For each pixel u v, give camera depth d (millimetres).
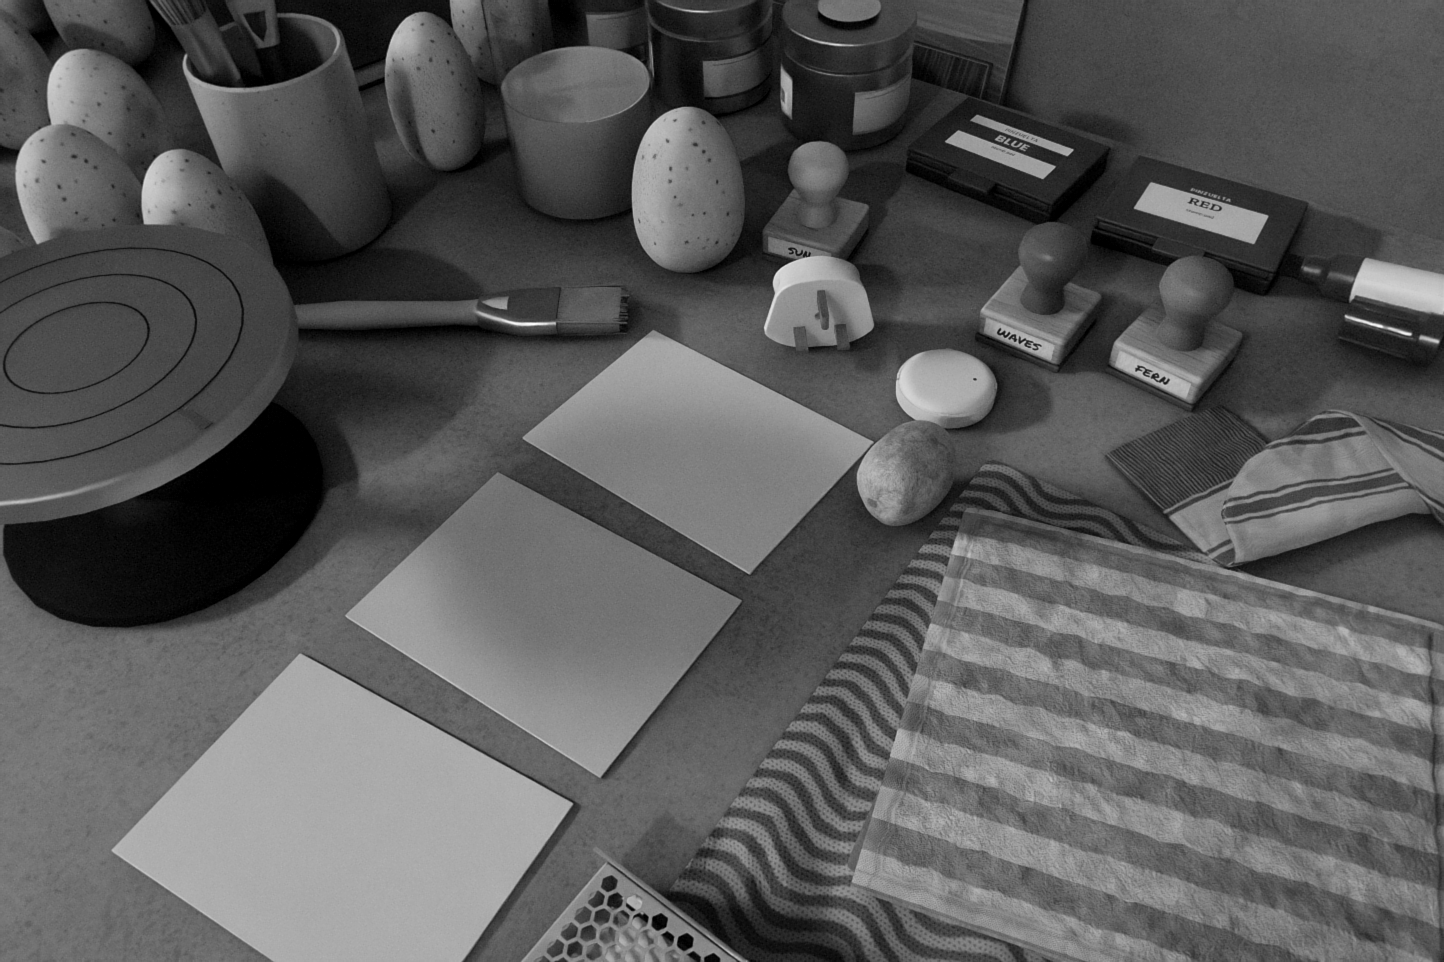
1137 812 452
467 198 751
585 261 704
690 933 400
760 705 496
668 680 503
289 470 579
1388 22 1336
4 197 766
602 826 461
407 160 783
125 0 829
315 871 450
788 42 741
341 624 530
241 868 452
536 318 649
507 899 443
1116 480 575
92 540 544
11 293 531
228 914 440
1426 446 567
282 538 554
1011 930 423
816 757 478
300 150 654
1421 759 464
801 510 565
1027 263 604
